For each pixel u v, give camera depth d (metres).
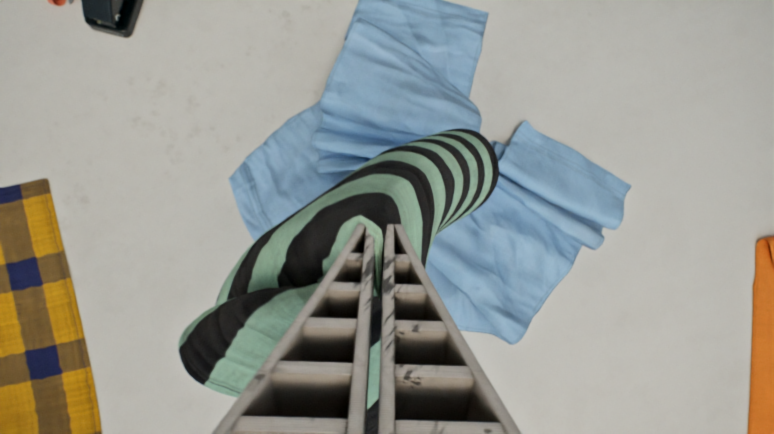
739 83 0.590
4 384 0.467
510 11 0.572
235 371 0.189
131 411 0.477
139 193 0.504
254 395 0.072
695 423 0.530
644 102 0.574
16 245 0.485
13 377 0.469
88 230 0.494
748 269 0.559
